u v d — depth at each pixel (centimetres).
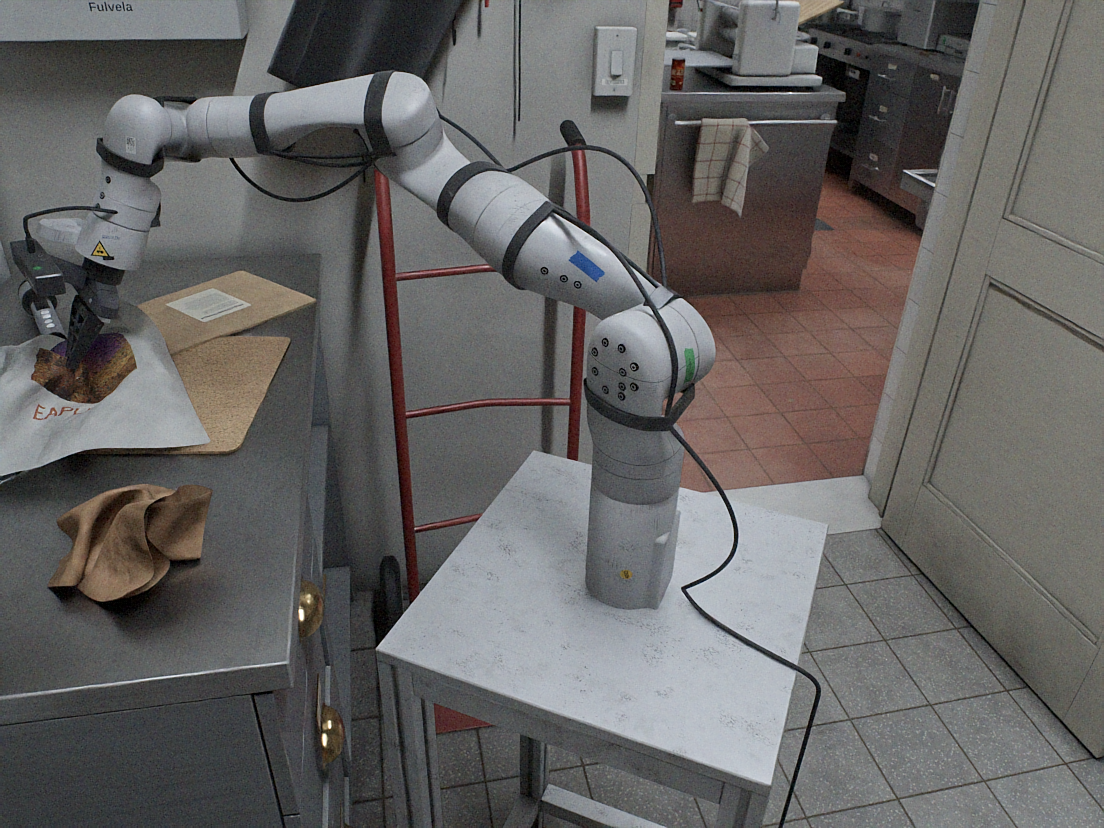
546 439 202.1
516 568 96.6
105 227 101.2
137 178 99.9
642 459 80.9
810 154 359.1
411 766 93.4
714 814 163.9
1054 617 183.1
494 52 155.3
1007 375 190.0
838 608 214.1
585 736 80.0
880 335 353.9
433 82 155.7
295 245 165.7
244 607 83.1
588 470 113.7
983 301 193.7
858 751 177.4
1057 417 177.8
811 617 211.0
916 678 195.0
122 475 100.9
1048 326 177.3
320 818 111.6
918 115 455.4
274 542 91.6
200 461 104.0
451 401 191.2
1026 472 187.9
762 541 102.2
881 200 508.5
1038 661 189.0
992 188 186.0
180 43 143.5
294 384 121.0
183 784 82.6
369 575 211.7
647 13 157.5
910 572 226.8
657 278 373.8
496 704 82.7
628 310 79.0
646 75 163.4
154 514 83.2
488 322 183.2
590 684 82.6
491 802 164.5
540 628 88.7
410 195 165.5
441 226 170.1
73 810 81.3
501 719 83.5
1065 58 164.8
